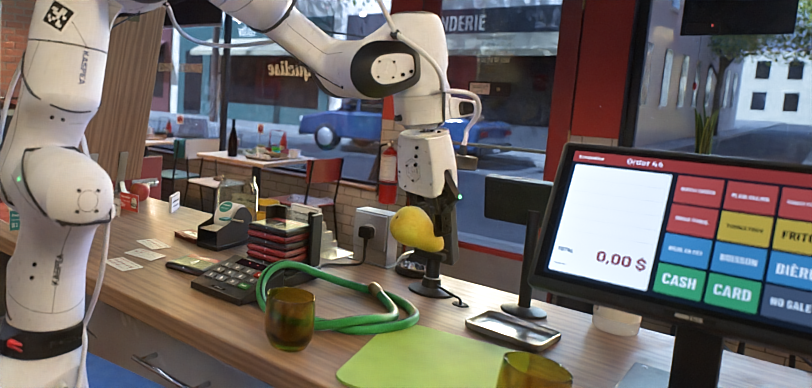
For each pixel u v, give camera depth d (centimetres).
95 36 82.2
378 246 144.3
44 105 81.2
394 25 95.4
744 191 76.4
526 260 117.2
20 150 84.8
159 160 374.5
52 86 80.4
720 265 74.8
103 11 83.2
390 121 454.3
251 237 131.4
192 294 120.2
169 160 636.4
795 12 302.2
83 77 81.6
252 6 88.1
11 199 83.8
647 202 82.6
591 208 86.5
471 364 94.0
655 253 79.6
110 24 85.1
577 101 366.0
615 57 351.2
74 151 81.1
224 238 152.5
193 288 122.7
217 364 102.8
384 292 122.2
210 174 593.6
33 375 81.5
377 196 464.8
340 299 121.2
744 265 73.4
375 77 92.6
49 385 82.3
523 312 116.4
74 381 85.0
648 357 100.5
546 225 89.3
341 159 458.9
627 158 86.3
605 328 112.4
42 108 81.7
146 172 368.4
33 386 80.9
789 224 72.5
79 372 83.3
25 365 81.8
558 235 87.6
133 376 100.7
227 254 149.1
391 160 440.0
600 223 85.0
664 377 91.7
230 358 98.9
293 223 132.2
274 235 127.4
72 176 75.5
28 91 81.6
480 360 95.5
